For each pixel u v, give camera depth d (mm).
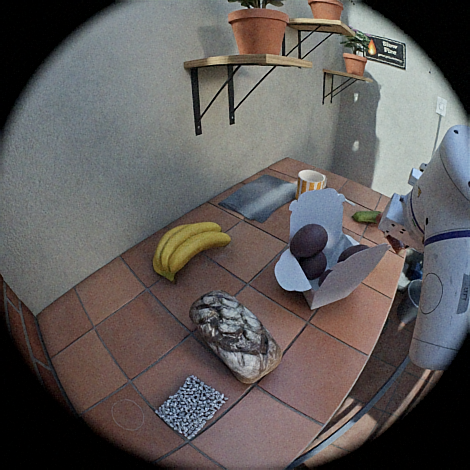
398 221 317
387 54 854
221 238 523
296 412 273
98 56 301
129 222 562
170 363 351
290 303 452
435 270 160
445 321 128
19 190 291
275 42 378
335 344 368
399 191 1308
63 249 428
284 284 402
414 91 878
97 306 436
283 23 347
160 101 479
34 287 375
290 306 446
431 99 815
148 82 428
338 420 753
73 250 452
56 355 315
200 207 725
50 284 415
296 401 288
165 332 402
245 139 775
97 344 361
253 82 674
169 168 594
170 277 475
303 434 234
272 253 565
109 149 438
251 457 206
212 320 326
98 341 367
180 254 454
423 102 872
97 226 489
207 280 506
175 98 505
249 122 752
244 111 709
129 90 404
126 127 446
